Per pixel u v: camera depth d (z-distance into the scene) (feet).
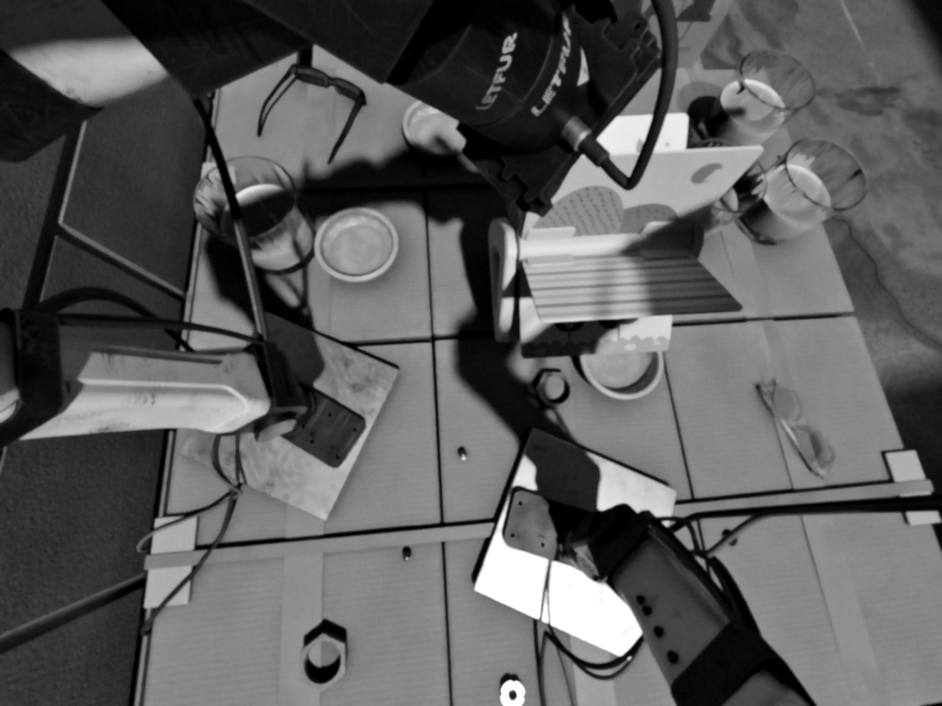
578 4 0.561
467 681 1.400
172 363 0.841
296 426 1.458
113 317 0.737
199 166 2.024
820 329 1.894
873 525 1.647
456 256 1.870
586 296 1.014
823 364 1.843
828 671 1.482
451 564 1.501
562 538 1.446
